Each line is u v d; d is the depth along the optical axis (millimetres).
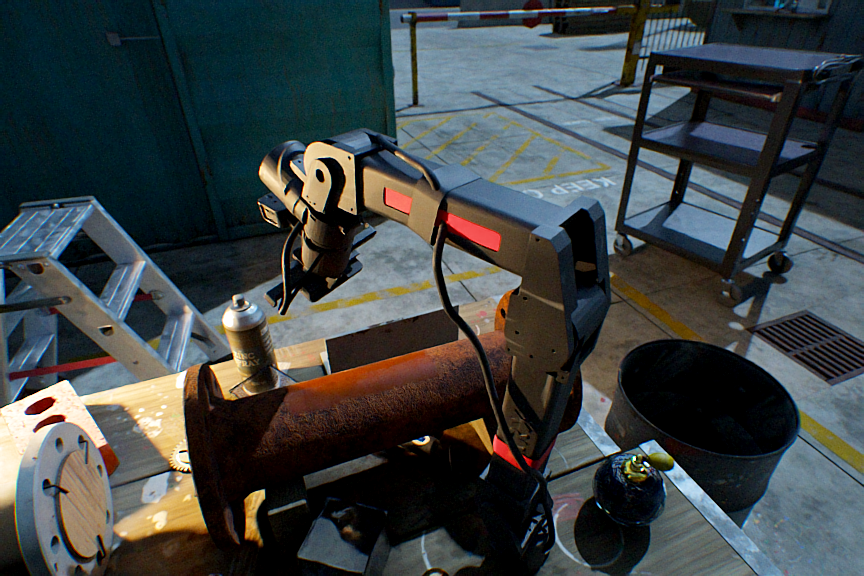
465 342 682
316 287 596
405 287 2550
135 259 1709
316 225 516
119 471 720
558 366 378
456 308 868
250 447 555
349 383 612
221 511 502
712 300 2429
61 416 742
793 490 1540
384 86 2872
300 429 573
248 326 769
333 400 594
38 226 1441
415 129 5139
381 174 426
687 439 1380
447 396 629
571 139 4786
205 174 2745
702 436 1342
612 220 3218
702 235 2593
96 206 1586
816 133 4901
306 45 2632
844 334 2196
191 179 2832
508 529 530
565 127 5157
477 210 380
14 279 2659
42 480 492
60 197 2616
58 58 2315
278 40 2564
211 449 520
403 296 2481
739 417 1226
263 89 2652
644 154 4375
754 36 5696
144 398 844
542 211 376
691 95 6443
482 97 6434
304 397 593
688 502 671
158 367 1516
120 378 1995
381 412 602
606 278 407
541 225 348
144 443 763
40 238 1375
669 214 2821
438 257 404
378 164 431
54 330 1763
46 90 2374
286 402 587
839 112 2179
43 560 469
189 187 2849
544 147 4573
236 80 2595
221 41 2471
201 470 492
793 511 1480
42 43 2267
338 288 2549
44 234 1396
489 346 672
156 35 2430
